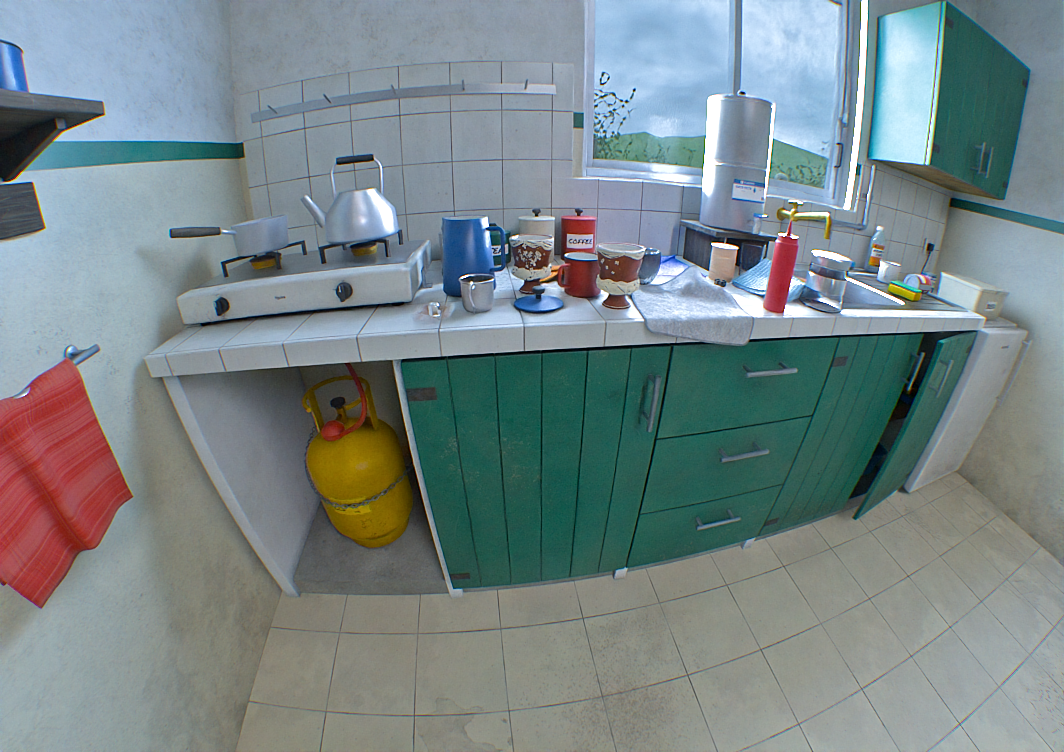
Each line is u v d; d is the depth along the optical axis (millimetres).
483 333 681
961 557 984
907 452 1094
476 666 901
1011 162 939
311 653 868
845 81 1106
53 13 258
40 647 258
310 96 887
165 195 639
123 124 470
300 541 1115
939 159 914
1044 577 775
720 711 749
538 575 1055
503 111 1008
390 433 1131
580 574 1084
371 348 661
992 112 830
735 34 1014
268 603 943
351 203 780
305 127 926
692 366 792
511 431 798
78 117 279
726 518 1076
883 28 903
